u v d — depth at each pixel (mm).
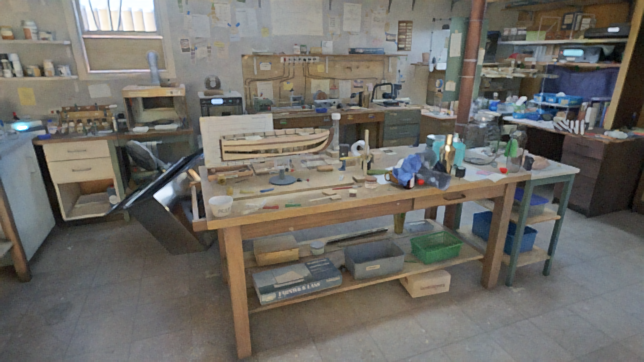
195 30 3487
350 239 2506
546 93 4256
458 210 2748
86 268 2568
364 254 2250
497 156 2422
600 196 3320
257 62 3759
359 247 2224
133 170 3297
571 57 3800
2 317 2098
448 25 3715
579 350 1880
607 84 3732
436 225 2732
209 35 3544
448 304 2217
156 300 2244
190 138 3210
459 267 2594
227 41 3620
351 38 4057
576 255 2750
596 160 3205
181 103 3484
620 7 3641
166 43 3426
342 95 4210
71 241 2928
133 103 3340
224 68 3692
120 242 2915
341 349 1882
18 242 2336
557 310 2168
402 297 2278
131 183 3422
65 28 3134
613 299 2266
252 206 1615
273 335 1972
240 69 3749
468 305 2208
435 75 4416
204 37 3536
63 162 2923
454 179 1982
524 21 4466
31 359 1815
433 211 2843
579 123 3355
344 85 4180
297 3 3735
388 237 2539
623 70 3340
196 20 3463
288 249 2235
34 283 2403
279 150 1818
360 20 4025
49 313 2131
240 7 3562
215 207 1506
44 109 3269
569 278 2473
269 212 1575
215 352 1861
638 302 2239
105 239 2960
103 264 2617
